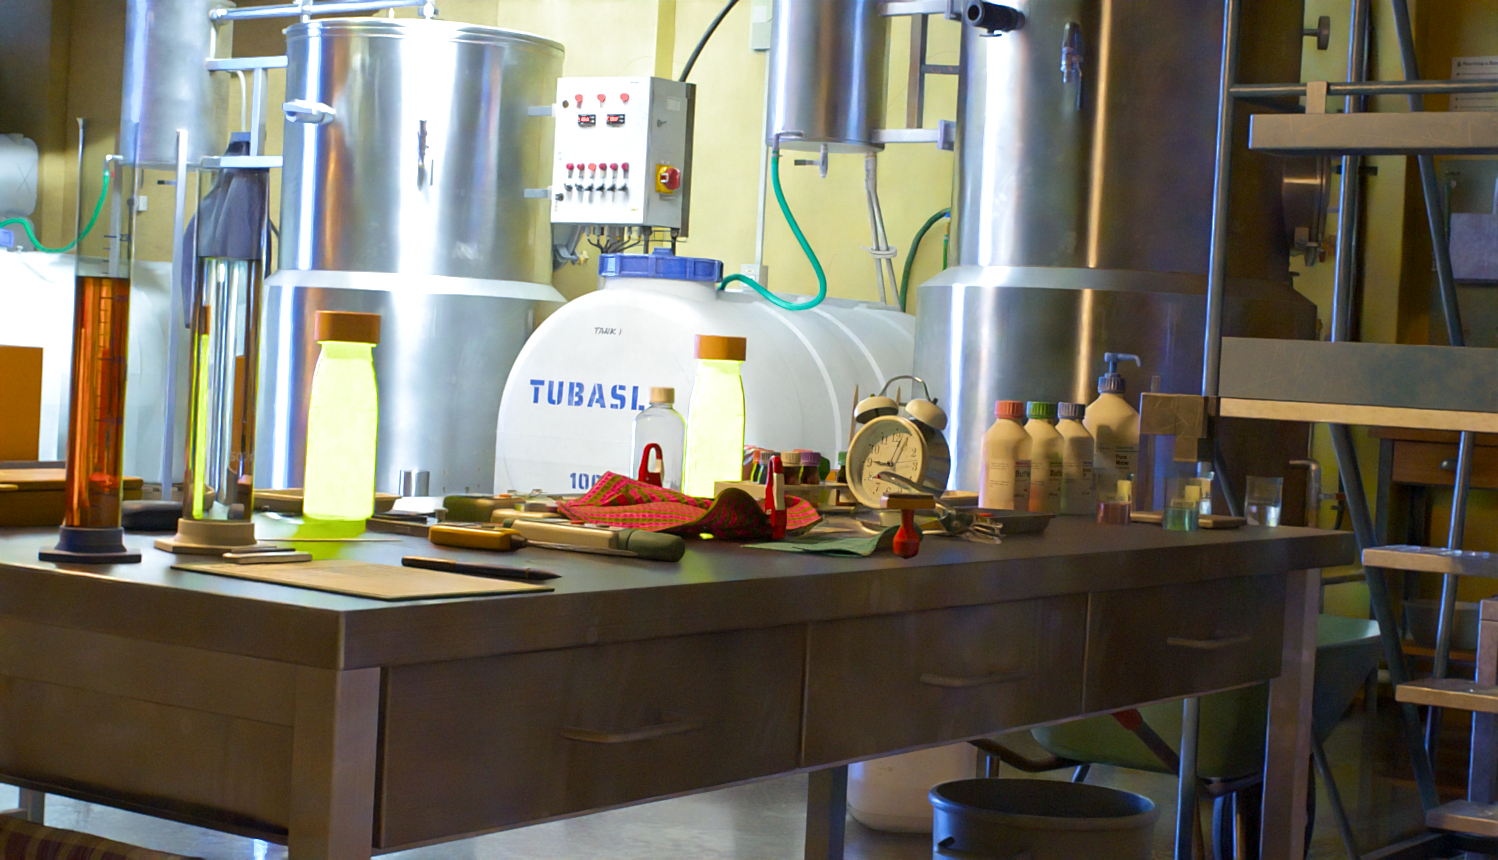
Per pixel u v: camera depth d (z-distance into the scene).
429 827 1.684
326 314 2.281
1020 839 2.768
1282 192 6.921
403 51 8.405
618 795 1.854
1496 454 7.460
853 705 2.115
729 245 9.612
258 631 1.603
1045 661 2.395
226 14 9.536
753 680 1.990
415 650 1.618
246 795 1.708
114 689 1.739
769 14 9.505
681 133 8.395
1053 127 6.761
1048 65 6.769
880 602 2.084
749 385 7.117
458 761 1.704
